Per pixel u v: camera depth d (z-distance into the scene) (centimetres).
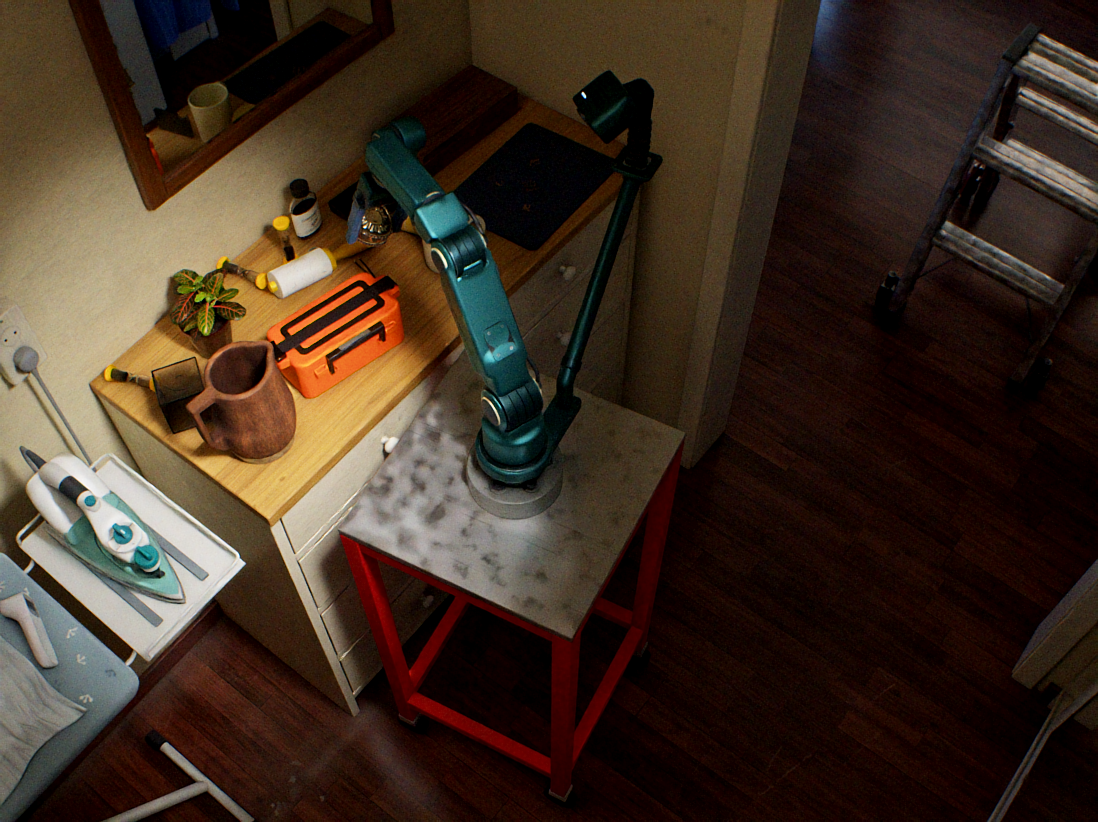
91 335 175.0
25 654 159.5
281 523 175.4
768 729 244.9
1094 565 223.3
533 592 161.3
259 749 244.1
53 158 147.8
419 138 141.8
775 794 237.8
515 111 209.2
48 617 162.4
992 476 275.6
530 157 203.2
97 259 166.5
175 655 251.4
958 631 255.4
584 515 167.3
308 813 237.2
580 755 242.7
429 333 183.7
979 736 243.0
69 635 160.9
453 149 201.2
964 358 293.8
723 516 270.8
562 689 176.5
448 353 184.2
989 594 259.8
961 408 285.8
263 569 196.7
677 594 260.9
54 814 237.1
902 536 267.6
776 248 313.1
